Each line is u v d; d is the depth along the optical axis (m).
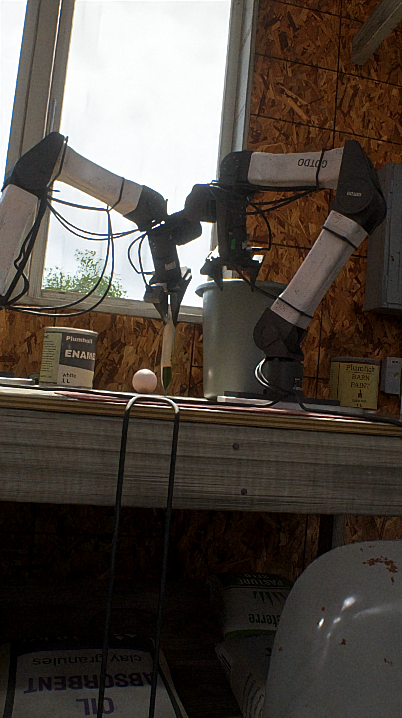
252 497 0.560
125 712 0.725
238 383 1.202
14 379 0.910
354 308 1.740
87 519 1.540
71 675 0.806
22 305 1.531
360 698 0.422
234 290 1.206
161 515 1.583
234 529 1.626
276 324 0.923
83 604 1.344
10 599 1.332
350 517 1.704
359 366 1.208
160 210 1.107
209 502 0.550
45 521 1.516
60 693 0.756
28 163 0.953
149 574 1.568
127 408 0.509
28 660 0.841
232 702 0.964
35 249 1.651
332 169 0.898
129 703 0.747
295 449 0.572
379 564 0.465
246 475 0.560
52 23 1.691
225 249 1.045
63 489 0.522
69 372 1.095
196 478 0.549
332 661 0.429
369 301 1.712
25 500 0.515
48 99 1.691
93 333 1.133
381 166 1.784
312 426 0.574
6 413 0.514
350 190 0.864
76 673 0.813
